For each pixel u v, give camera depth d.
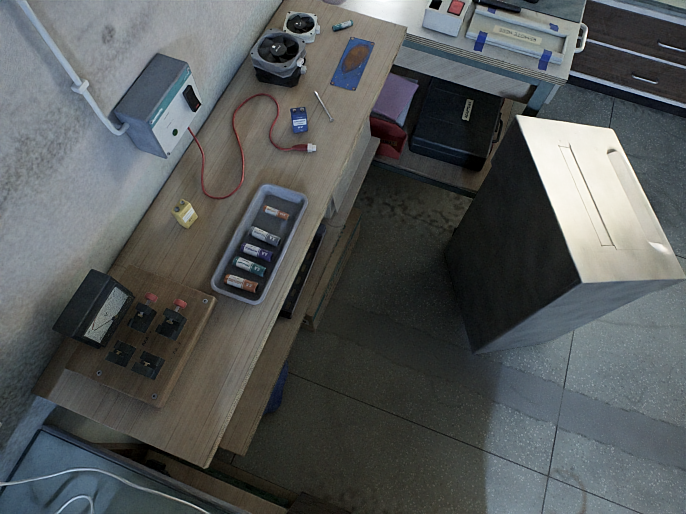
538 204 0.933
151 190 0.703
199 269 0.670
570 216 0.891
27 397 0.595
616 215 0.943
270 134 0.769
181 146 0.741
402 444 1.376
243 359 0.619
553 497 1.330
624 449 1.389
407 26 0.973
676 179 1.801
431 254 1.636
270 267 0.672
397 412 1.413
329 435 1.380
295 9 0.898
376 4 0.998
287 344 0.989
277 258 0.677
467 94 1.438
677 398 1.456
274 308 0.649
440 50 0.988
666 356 1.511
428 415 1.412
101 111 0.531
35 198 0.497
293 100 0.805
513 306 1.138
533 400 1.440
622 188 0.994
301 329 1.510
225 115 0.787
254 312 0.646
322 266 1.065
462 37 0.965
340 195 1.071
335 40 0.867
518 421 1.413
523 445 1.385
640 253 0.920
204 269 0.670
